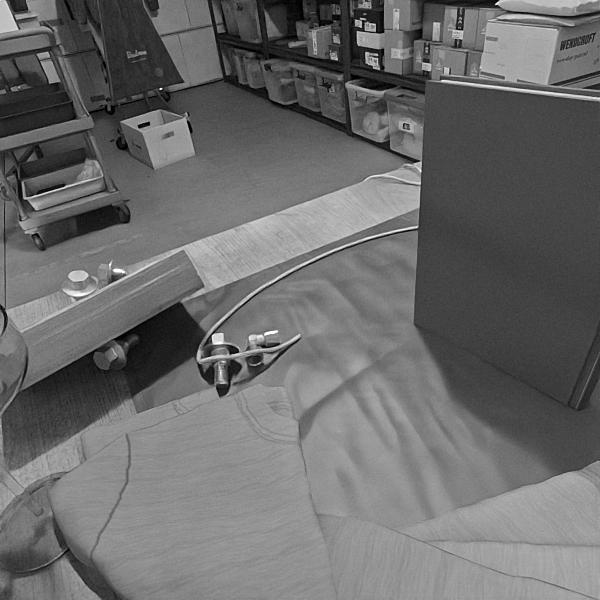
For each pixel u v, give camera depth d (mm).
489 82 281
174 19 4454
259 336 420
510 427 331
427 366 386
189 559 260
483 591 240
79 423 383
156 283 398
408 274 490
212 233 2262
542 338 325
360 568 251
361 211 614
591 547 246
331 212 622
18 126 2099
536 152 264
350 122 3049
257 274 524
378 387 374
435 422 342
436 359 391
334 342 422
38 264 2228
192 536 274
